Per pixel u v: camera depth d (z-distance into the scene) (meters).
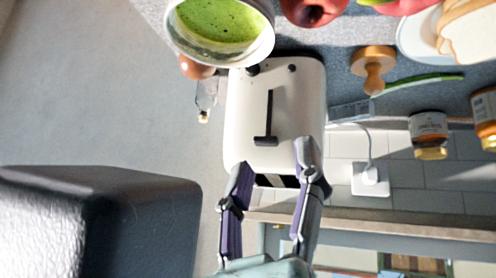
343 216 0.713
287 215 0.697
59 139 1.104
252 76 0.420
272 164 0.385
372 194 0.660
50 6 1.421
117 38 1.190
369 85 0.404
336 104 0.602
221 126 0.903
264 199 0.778
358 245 0.769
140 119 1.013
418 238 0.734
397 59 0.428
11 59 1.377
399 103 0.571
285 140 0.383
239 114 0.412
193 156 0.899
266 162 0.386
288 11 0.278
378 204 0.690
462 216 0.639
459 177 0.657
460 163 0.666
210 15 0.313
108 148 1.015
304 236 0.116
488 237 0.567
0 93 1.316
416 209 0.663
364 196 0.705
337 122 0.612
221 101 0.642
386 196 0.691
